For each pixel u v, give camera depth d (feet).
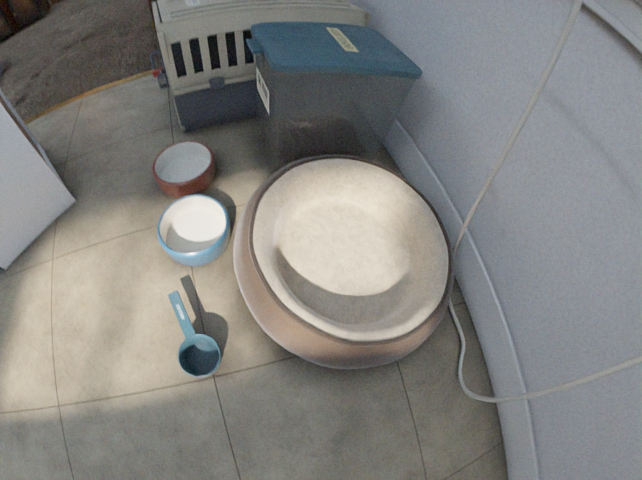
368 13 1.298
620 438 0.482
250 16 1.259
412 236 1.474
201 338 1.448
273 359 1.489
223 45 1.397
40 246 1.702
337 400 1.422
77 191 1.850
